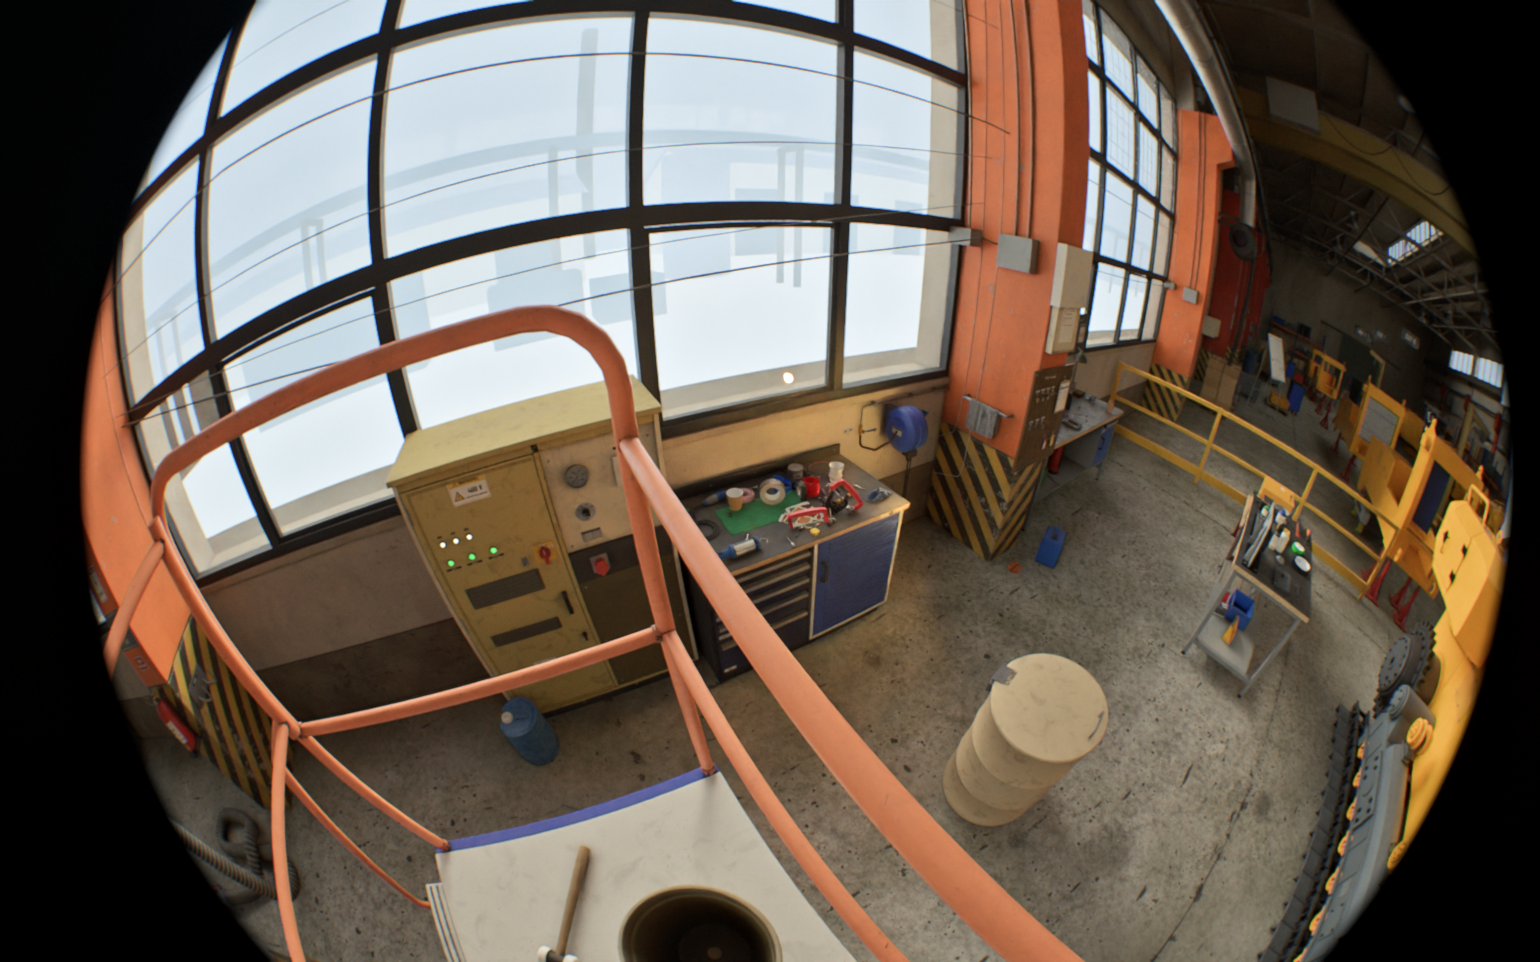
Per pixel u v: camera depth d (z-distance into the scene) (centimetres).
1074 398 439.2
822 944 53.5
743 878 66.3
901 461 355.7
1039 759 133.4
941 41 223.4
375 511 161.6
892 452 345.2
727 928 55.5
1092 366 489.6
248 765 71.3
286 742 25.0
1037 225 234.5
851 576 266.5
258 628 121.4
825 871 34.0
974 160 252.8
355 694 178.4
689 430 246.0
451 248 140.2
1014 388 290.8
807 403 280.6
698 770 88.6
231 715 76.8
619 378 43.4
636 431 47.4
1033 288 254.0
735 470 275.9
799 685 22.5
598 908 55.5
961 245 289.6
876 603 296.5
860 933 27.8
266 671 127.1
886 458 344.4
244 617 112.8
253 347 91.6
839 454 306.8
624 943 39.6
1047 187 217.3
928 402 342.9
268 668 128.3
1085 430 367.6
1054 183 212.1
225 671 87.5
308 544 139.3
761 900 62.1
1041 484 418.0
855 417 309.0
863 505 256.8
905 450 306.7
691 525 34.3
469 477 146.6
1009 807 157.3
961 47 210.7
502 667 187.0
